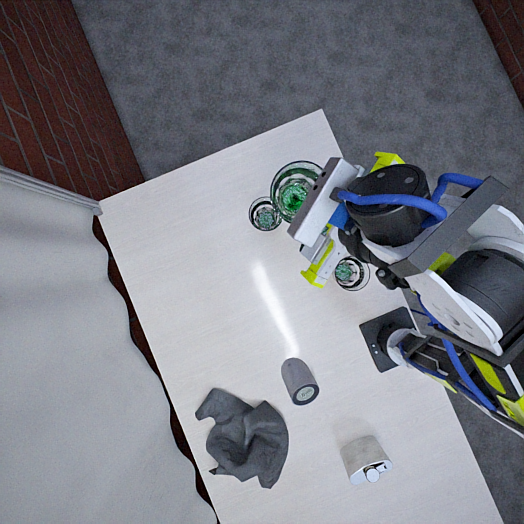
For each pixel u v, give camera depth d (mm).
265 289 738
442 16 1517
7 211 501
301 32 1518
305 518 715
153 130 1502
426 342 512
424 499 715
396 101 1500
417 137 1492
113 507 462
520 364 211
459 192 1480
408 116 1497
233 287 739
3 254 449
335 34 1516
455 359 250
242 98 1506
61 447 415
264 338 733
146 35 1522
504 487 1422
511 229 179
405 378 727
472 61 1506
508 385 213
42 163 715
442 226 176
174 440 724
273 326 734
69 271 600
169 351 733
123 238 745
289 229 275
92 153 1015
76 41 1344
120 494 484
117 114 1498
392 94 1502
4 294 437
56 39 1123
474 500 715
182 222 746
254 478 720
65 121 920
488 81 1501
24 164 649
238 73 1511
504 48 1463
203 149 1497
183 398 729
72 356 519
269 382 729
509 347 195
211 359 732
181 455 716
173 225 746
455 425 722
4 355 393
